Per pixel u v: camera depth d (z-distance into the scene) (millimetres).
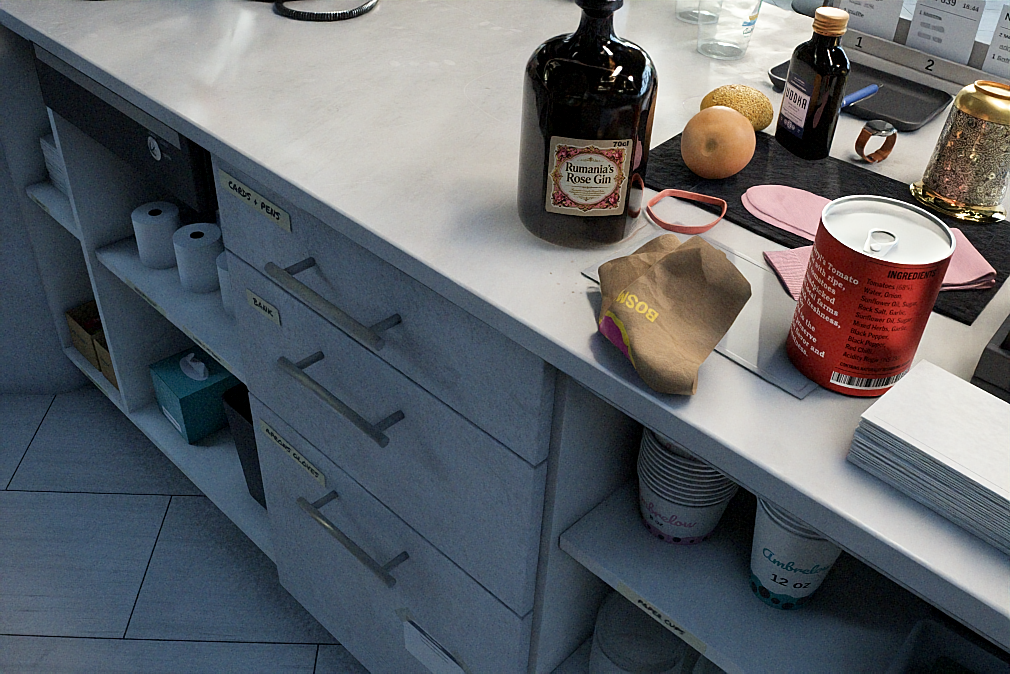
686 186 882
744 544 884
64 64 1170
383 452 998
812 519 587
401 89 1040
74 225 1520
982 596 522
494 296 733
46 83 1244
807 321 653
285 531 1310
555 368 759
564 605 977
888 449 581
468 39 1171
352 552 1059
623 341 651
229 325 1344
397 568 1098
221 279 1328
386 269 844
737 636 802
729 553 875
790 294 750
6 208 1634
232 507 1523
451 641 1078
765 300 742
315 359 993
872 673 777
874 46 1158
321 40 1148
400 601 1132
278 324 1044
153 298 1387
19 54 1506
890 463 581
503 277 754
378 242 804
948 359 695
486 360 794
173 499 1685
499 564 924
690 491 826
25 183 1613
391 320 854
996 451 562
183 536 1620
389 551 1093
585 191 749
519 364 764
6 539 1592
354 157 907
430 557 1025
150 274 1436
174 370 1624
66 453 1761
